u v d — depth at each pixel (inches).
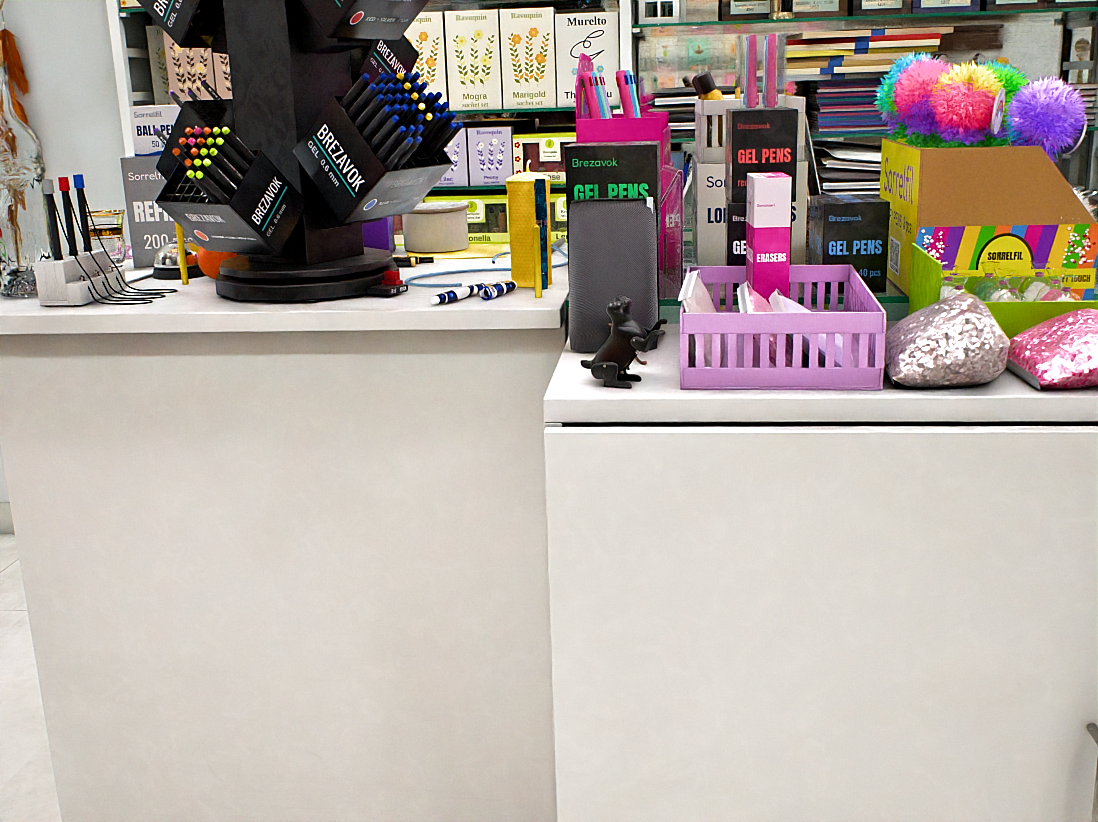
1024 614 43.47
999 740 44.91
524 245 60.26
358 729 64.19
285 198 57.15
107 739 66.02
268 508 61.21
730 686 45.47
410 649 62.55
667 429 43.28
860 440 42.35
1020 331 47.07
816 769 46.04
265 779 65.66
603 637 45.47
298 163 58.28
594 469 43.68
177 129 61.77
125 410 60.56
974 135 51.72
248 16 57.74
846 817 46.47
